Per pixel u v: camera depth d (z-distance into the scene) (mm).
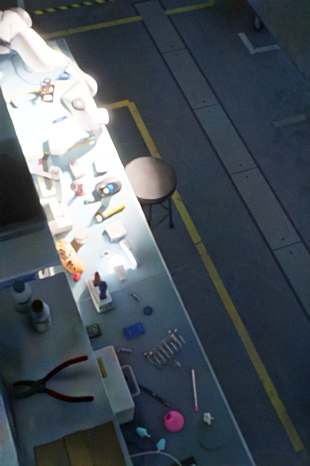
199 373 2260
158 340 2321
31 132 2856
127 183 2734
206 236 3532
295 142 3998
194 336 2341
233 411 2972
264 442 2900
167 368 2261
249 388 3043
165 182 3112
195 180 3757
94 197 2673
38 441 1434
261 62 4412
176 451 2098
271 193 3743
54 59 2527
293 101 4211
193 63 4349
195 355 2298
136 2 4689
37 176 2694
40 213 1769
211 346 3153
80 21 4516
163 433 2128
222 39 4522
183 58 4371
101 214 2626
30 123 2886
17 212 1733
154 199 3052
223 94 4198
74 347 1570
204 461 2086
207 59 4386
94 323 2340
